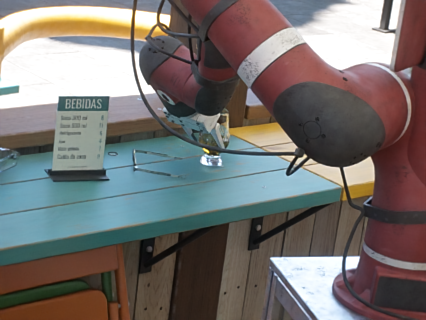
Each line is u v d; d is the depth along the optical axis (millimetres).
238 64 1788
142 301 2833
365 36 8418
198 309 2942
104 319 2609
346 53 7864
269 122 2910
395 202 1909
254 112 2834
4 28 2967
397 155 1908
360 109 1750
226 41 1787
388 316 1913
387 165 1921
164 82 2238
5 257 2032
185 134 2723
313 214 3110
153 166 2497
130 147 2593
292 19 8658
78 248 2125
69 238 2106
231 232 2944
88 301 2578
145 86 6569
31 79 6441
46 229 2121
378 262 1937
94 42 7351
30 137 2460
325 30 8451
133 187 2368
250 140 2738
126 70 6835
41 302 2504
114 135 2595
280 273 2060
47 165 2427
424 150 1884
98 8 3398
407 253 1911
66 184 2340
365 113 1753
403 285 1921
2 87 4638
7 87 4655
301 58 1760
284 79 1752
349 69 1841
